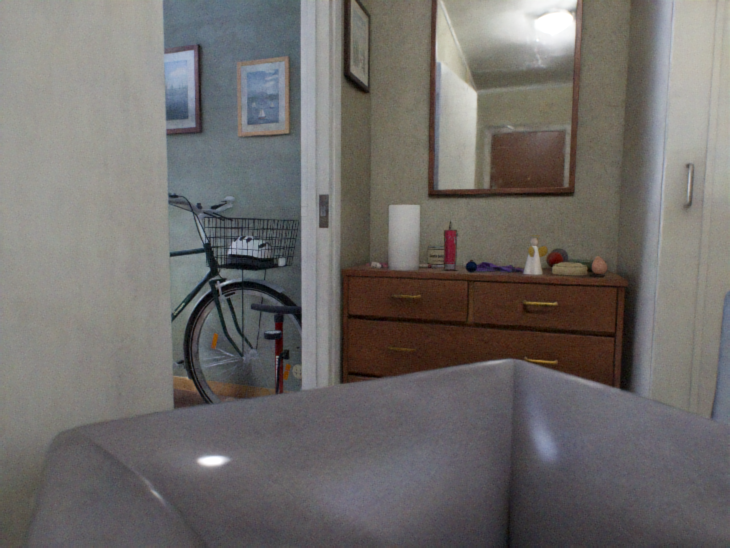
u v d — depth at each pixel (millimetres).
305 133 1634
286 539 505
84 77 628
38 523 363
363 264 1994
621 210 1706
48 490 406
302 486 534
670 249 1183
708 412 1184
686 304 1181
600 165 1752
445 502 585
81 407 635
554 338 1497
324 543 514
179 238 2754
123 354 718
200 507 498
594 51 1729
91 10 638
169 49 2651
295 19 2416
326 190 1625
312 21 1581
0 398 517
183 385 2813
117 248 699
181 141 2697
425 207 1974
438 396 686
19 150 533
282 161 2502
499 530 621
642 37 1470
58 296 593
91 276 648
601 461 565
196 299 2749
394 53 1966
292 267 2532
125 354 722
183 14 2628
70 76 604
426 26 1915
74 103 612
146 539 376
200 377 2345
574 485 571
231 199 2451
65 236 602
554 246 1825
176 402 2619
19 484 543
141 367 762
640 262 1384
